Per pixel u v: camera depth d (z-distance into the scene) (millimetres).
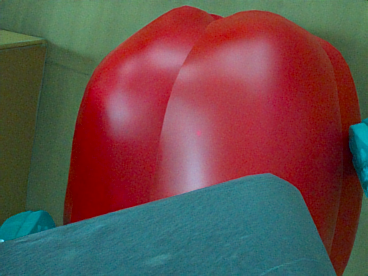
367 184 148
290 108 140
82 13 207
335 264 165
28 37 205
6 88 188
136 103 145
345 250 167
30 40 200
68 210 158
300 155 140
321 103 147
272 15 159
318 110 145
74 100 214
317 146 143
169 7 202
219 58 143
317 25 196
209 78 142
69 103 214
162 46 150
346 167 160
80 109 158
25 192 221
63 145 217
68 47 210
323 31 196
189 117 142
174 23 157
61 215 223
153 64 147
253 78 140
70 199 157
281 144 138
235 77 141
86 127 151
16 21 211
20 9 210
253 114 138
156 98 145
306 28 197
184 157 141
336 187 151
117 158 147
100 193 149
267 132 138
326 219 148
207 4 200
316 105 145
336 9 194
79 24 208
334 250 163
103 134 148
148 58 148
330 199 149
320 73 151
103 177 148
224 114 139
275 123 139
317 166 143
